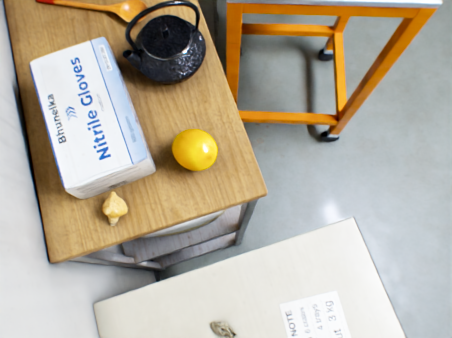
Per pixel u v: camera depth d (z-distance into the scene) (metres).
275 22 1.677
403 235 1.388
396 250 1.372
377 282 0.637
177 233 0.911
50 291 0.500
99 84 0.521
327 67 1.605
